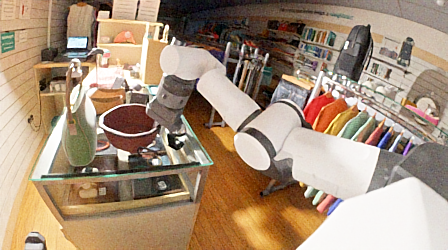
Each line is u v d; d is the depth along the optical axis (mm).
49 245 652
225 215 1372
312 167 221
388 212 63
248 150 279
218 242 1130
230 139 2535
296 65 3217
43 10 997
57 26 1460
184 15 9276
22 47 819
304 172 234
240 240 1176
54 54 1282
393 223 52
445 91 1050
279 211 1508
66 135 343
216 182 1711
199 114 3057
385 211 65
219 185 1682
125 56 1479
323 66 2721
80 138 362
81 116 374
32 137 1124
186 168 527
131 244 624
